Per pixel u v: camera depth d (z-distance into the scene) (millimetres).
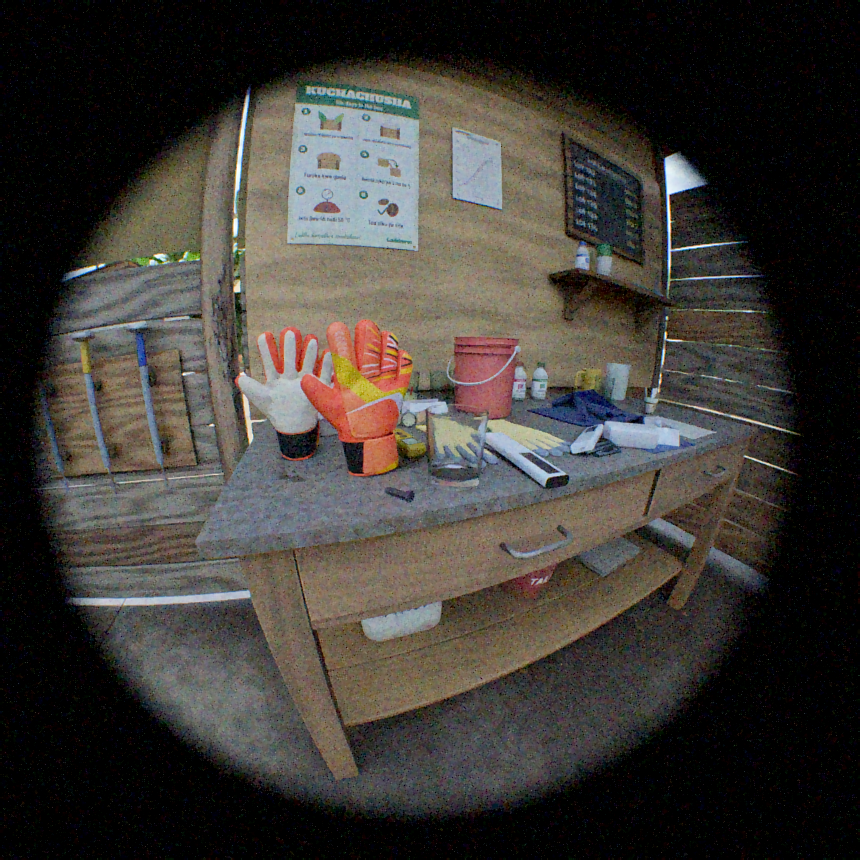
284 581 307
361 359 377
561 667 808
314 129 686
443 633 782
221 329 780
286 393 429
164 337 748
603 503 463
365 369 378
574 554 484
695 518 1327
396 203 844
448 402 959
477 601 899
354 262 865
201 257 713
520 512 395
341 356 359
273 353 411
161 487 856
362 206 815
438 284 972
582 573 990
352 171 769
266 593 304
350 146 739
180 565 945
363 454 397
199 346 795
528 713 672
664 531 1485
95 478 759
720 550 1173
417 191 850
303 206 760
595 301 1215
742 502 1073
